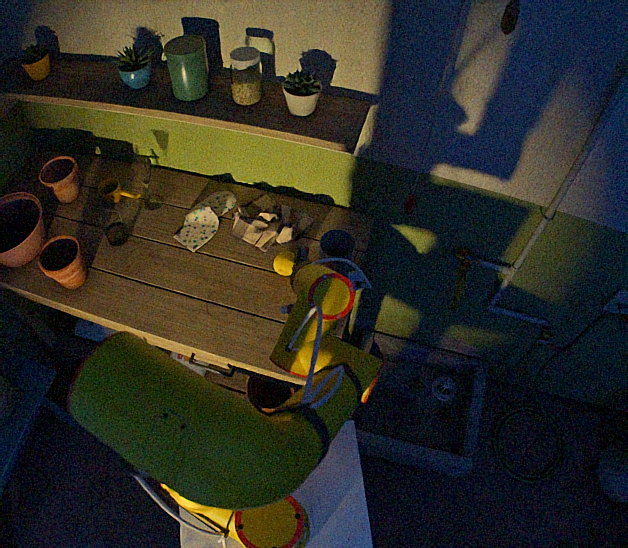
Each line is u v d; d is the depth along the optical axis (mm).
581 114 893
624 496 1665
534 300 1473
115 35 1076
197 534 912
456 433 1830
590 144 913
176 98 1047
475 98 961
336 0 867
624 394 1788
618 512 1669
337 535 918
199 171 1447
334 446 1021
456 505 1726
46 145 1546
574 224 1154
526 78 876
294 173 1338
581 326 1503
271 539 728
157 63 1126
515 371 1898
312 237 1323
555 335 1596
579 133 933
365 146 1178
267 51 1019
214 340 1155
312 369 551
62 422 1871
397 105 1045
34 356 1830
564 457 1813
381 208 1351
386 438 1709
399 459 1760
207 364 1775
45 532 1620
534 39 799
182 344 1148
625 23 695
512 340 1710
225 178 1441
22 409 1455
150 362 454
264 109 1022
